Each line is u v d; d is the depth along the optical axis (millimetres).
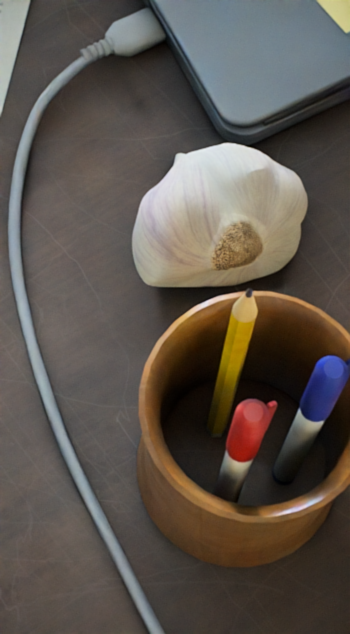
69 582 581
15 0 654
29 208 626
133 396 604
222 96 621
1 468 594
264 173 577
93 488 592
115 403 603
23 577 581
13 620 576
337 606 581
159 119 640
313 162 636
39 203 627
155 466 523
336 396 461
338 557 587
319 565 586
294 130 640
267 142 638
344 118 643
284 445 541
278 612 580
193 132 639
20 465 594
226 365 497
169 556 585
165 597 580
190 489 491
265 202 580
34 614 577
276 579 583
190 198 571
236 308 447
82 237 623
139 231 580
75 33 651
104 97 642
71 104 641
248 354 558
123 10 655
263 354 556
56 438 594
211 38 629
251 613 579
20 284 612
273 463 589
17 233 618
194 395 596
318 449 591
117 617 578
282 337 533
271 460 589
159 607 579
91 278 618
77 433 599
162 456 494
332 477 499
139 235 581
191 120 640
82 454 596
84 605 579
